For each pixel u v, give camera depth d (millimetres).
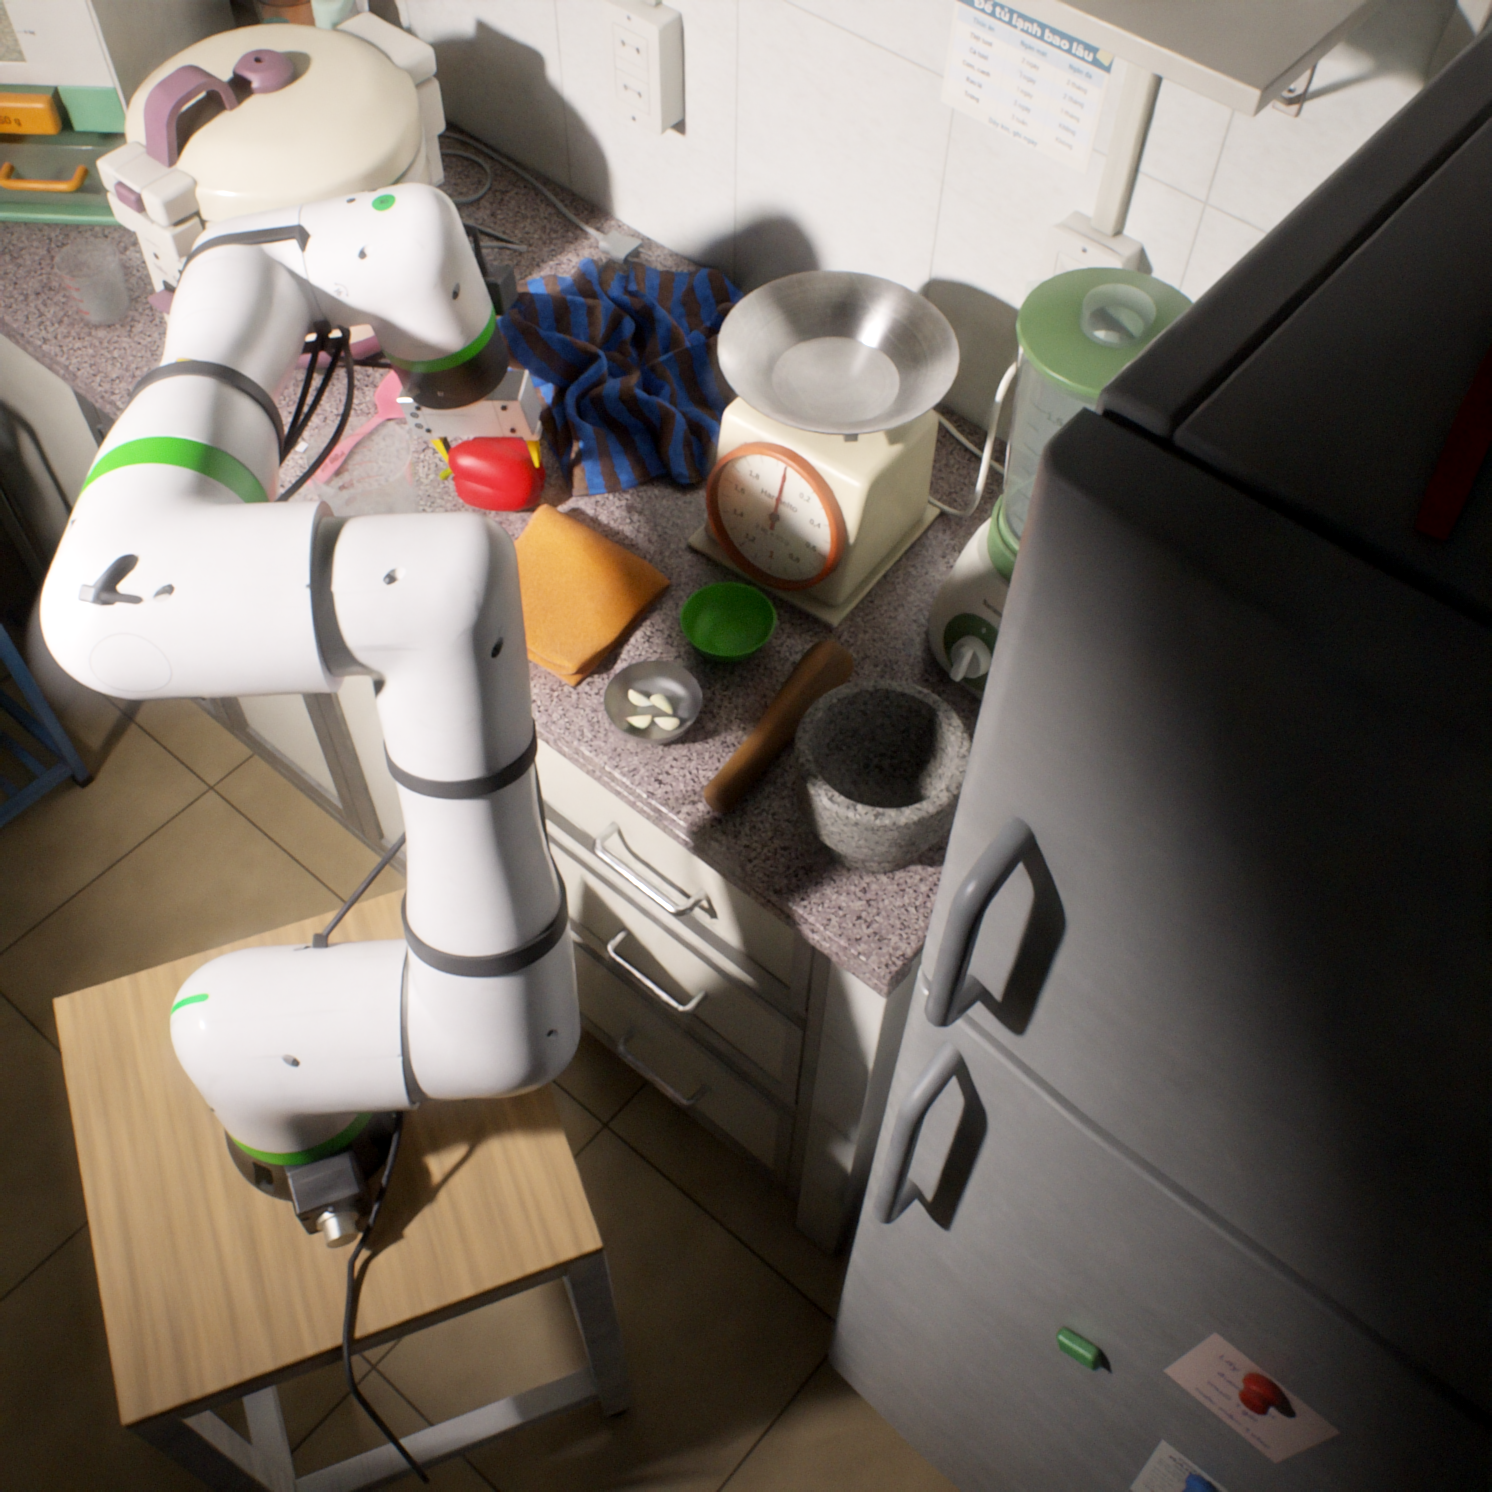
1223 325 690
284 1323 1331
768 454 1431
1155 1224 999
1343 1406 986
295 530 986
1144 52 998
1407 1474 987
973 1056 1036
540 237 1828
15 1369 1915
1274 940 724
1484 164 758
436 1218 1382
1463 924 633
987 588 1372
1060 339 1173
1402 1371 906
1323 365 677
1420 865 627
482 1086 1247
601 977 1904
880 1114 1683
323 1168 1336
